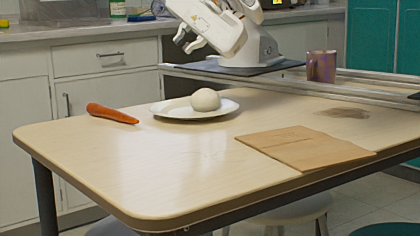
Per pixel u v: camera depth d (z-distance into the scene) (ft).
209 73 5.032
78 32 6.814
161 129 3.440
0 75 6.456
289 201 2.772
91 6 7.797
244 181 2.499
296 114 3.708
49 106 6.886
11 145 6.690
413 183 8.833
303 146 2.934
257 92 4.481
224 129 3.391
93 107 3.806
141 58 7.547
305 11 9.110
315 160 2.712
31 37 6.477
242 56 5.031
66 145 3.161
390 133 3.185
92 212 7.722
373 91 3.887
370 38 9.022
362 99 3.943
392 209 7.874
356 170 3.059
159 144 3.120
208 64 5.295
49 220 3.668
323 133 3.155
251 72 4.749
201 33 3.652
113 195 2.384
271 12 8.836
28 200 6.952
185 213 2.205
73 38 6.909
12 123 6.647
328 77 4.497
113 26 7.084
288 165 2.678
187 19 3.715
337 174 2.748
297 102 4.068
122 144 3.144
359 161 2.826
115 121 3.681
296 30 9.226
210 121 3.598
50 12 7.461
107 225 4.276
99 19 7.297
